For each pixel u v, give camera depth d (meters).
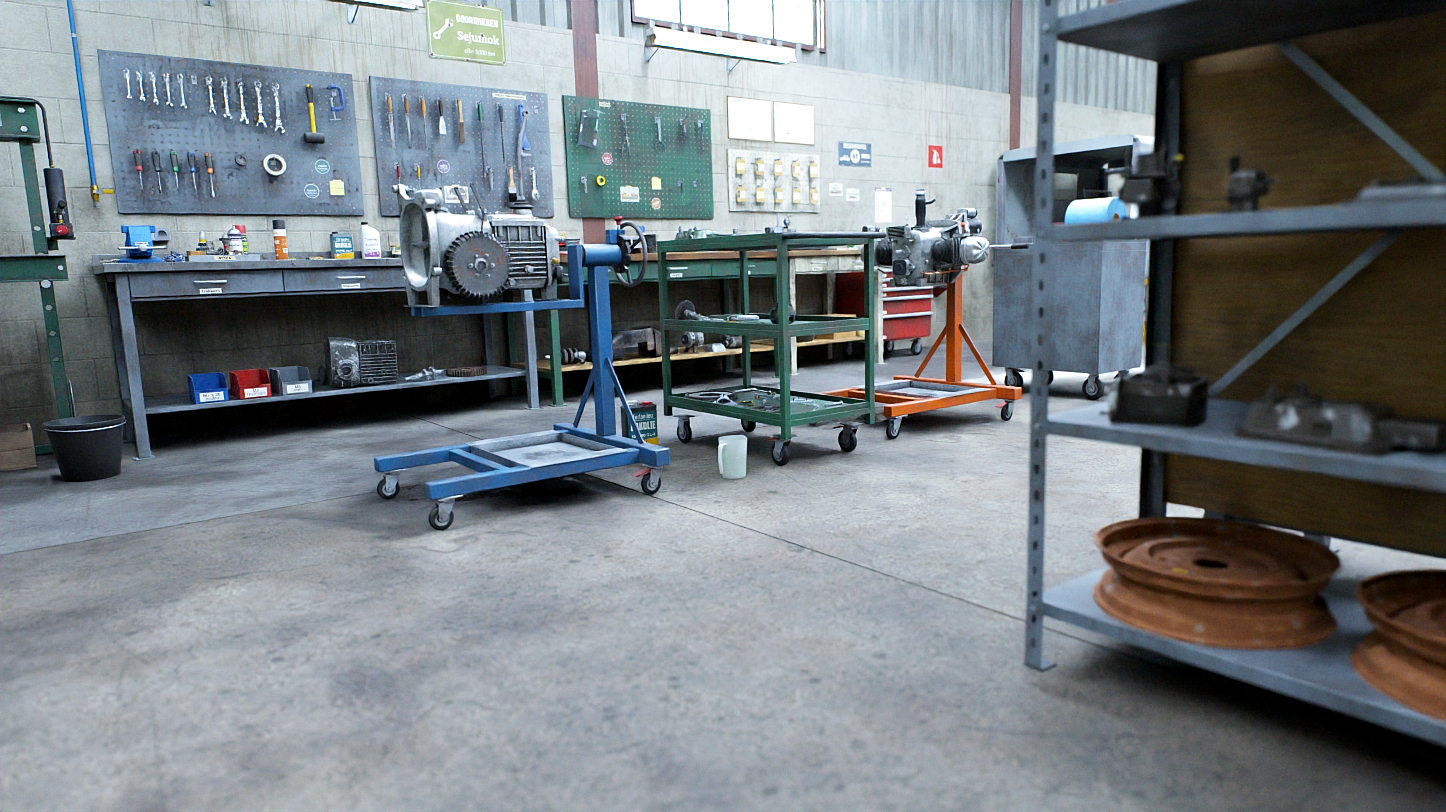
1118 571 1.722
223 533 2.927
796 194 7.345
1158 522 1.891
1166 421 1.617
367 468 3.856
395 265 4.773
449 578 2.425
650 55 6.451
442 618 2.144
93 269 4.591
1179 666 1.778
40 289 4.128
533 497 3.272
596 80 6.221
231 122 4.908
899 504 3.027
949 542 2.603
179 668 1.911
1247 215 1.388
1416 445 1.317
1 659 1.985
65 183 4.516
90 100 4.543
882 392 4.578
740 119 6.986
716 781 1.430
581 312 6.334
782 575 2.369
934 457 3.732
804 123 7.381
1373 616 1.398
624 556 2.566
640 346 6.163
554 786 1.430
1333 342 1.730
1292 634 1.533
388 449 4.267
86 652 2.009
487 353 5.827
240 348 5.065
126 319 4.109
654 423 4.009
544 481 3.517
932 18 8.174
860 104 7.746
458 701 1.724
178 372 4.896
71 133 4.510
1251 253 1.827
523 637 2.018
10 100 3.956
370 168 5.385
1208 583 1.537
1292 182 1.753
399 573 2.479
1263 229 1.373
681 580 2.355
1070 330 5.096
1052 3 1.597
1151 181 1.575
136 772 1.508
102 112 4.577
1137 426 1.607
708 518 2.928
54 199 4.137
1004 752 1.488
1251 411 1.484
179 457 4.228
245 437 4.715
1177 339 1.966
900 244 4.472
